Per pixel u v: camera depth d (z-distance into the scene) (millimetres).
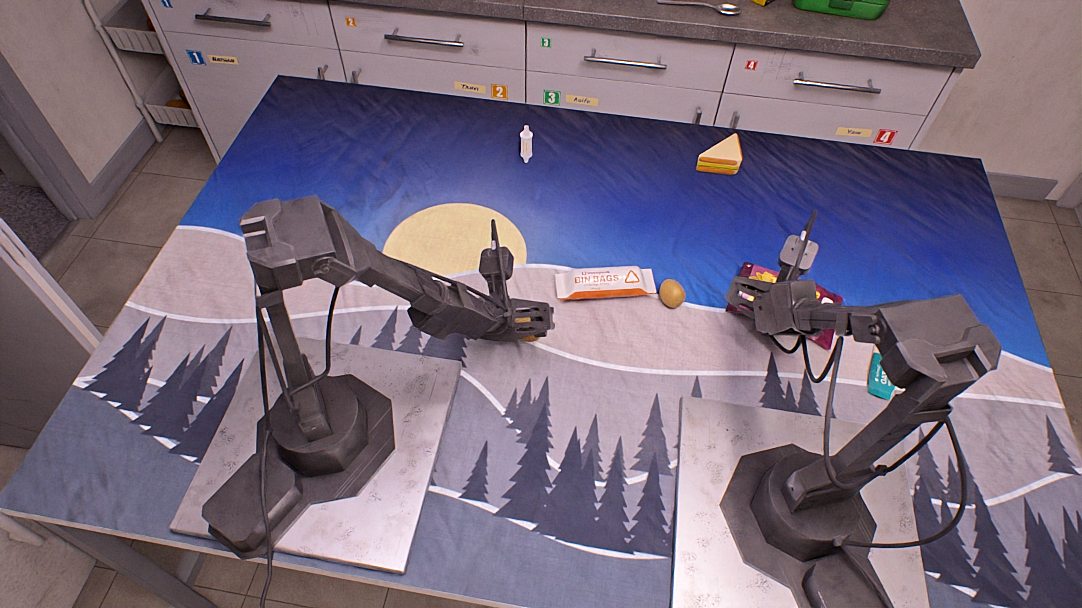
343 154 1460
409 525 966
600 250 1306
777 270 1283
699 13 1572
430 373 1117
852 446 777
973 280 1276
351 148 1472
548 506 1003
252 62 1884
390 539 954
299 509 968
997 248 1326
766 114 1748
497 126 1523
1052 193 2501
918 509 1008
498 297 1025
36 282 1164
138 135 2546
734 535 956
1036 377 1150
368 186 1402
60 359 1360
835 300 1217
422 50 1766
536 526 985
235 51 1864
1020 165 2431
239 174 1418
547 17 1593
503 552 962
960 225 1362
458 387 1121
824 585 874
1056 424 1097
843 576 881
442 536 974
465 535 976
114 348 1156
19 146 2120
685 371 1146
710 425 1068
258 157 1450
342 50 1807
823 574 882
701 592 918
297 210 729
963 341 629
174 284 1241
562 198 1390
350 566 947
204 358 1147
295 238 704
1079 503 1017
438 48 1753
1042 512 1008
